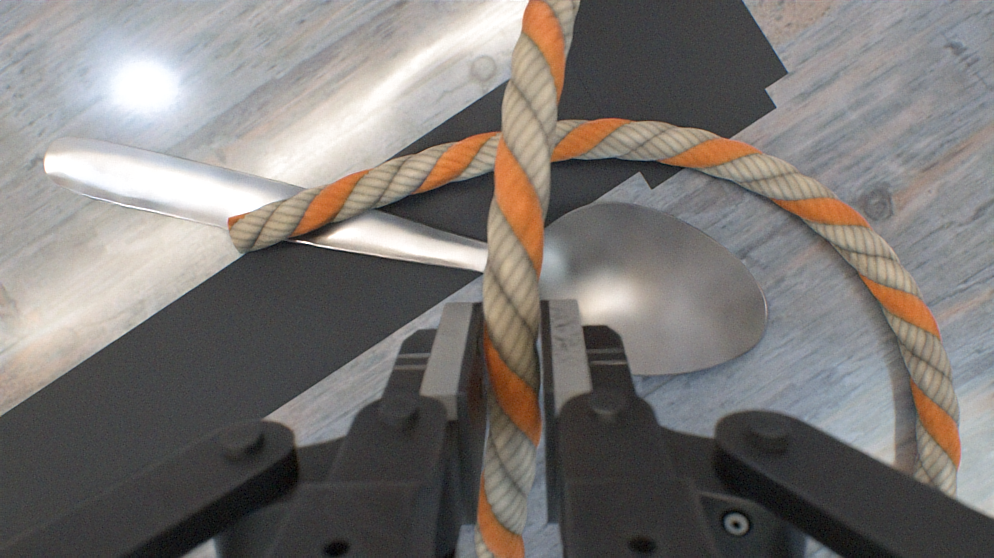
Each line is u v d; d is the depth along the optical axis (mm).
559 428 98
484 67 190
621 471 80
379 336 193
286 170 191
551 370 105
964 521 70
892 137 191
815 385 193
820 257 192
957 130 191
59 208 192
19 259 192
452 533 97
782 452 82
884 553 68
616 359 117
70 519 77
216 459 86
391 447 87
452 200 191
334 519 67
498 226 124
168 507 78
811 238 192
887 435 194
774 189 182
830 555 195
